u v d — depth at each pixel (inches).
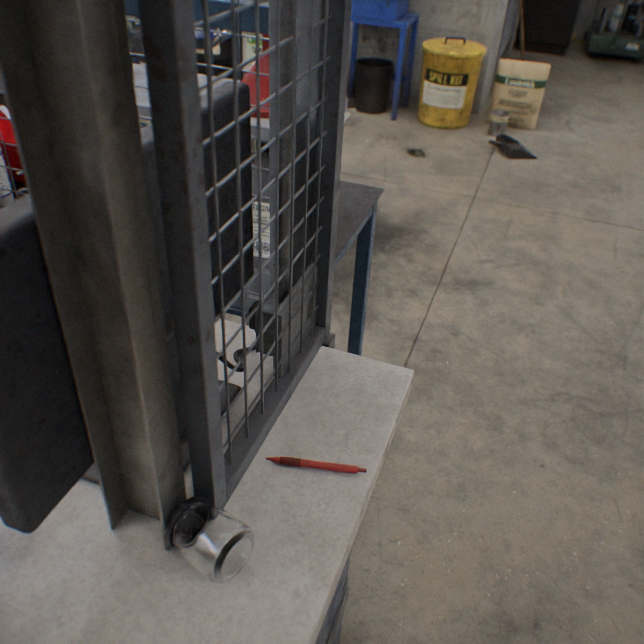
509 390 100.92
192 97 20.21
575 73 254.25
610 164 178.79
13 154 68.59
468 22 194.27
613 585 74.43
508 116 189.45
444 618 70.30
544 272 130.31
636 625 70.63
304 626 27.85
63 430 25.99
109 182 19.37
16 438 23.39
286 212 35.45
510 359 107.18
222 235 35.67
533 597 72.77
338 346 107.93
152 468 27.01
